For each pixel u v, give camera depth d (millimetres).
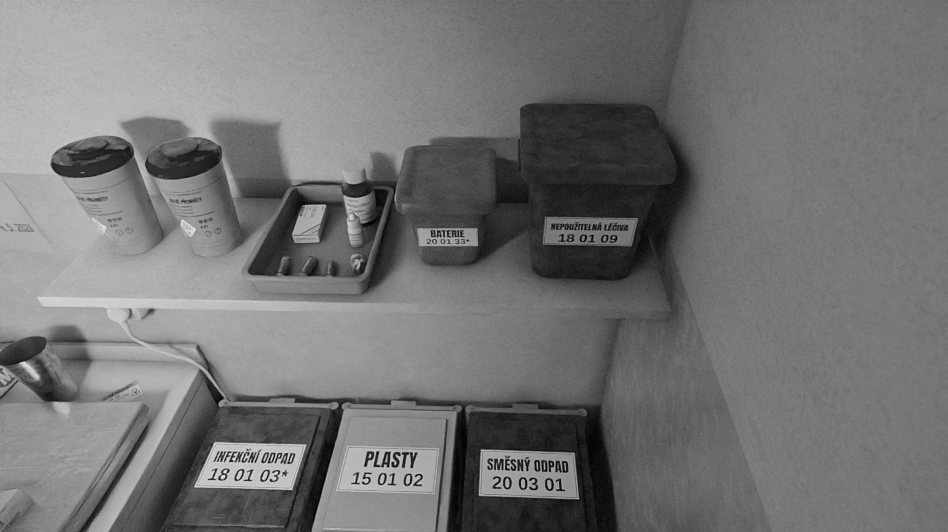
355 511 1110
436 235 807
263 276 783
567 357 1261
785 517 492
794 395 478
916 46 351
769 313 524
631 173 682
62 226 1067
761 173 546
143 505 1097
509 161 939
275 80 864
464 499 1136
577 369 1287
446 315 1188
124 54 847
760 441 538
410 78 853
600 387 1326
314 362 1305
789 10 500
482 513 1106
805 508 461
